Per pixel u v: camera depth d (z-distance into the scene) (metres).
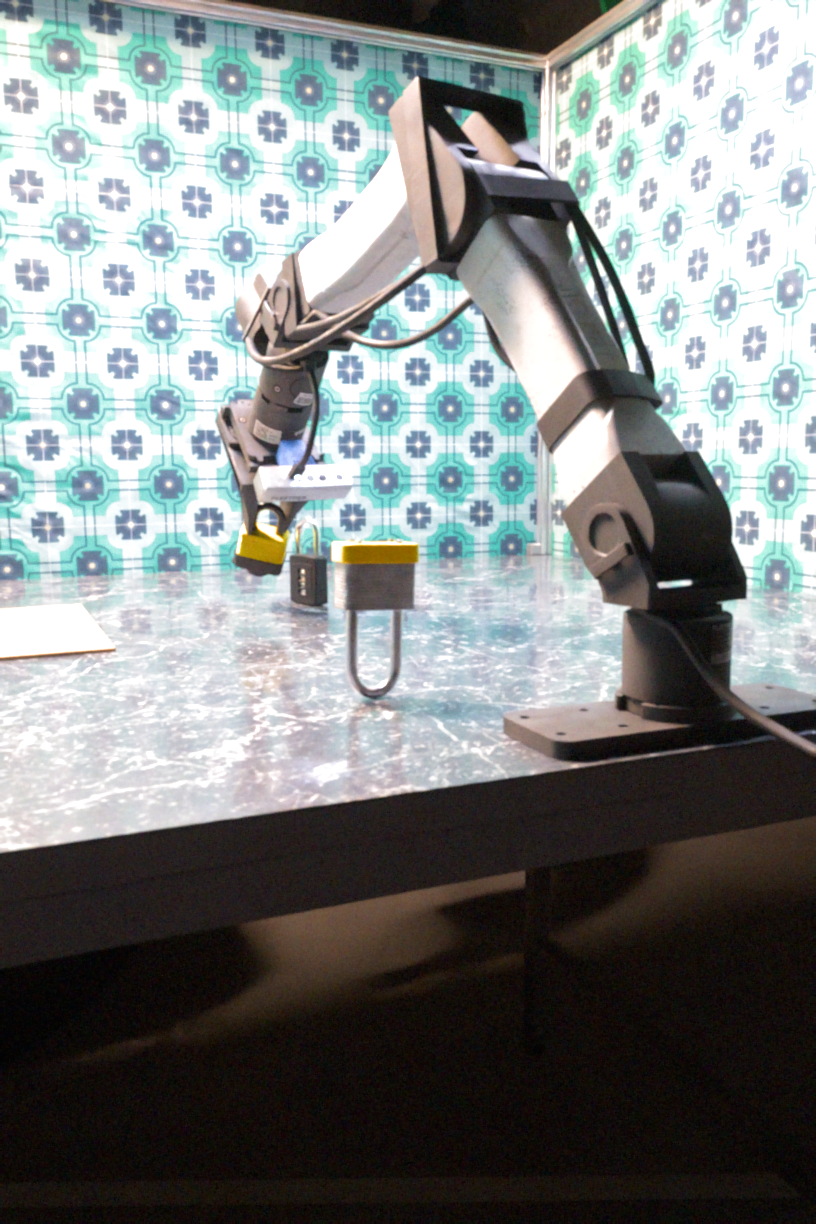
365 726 0.611
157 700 0.683
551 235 0.670
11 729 0.612
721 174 1.277
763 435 1.240
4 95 1.320
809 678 0.734
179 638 0.923
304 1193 1.475
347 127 1.500
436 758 0.544
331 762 0.539
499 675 0.753
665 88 1.364
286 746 0.570
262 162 1.459
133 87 1.379
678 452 0.609
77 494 1.420
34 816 0.460
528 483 1.699
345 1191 1.478
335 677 0.751
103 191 1.382
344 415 1.558
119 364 1.419
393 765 0.533
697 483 0.602
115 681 0.744
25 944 0.438
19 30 1.316
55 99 1.344
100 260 1.392
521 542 1.709
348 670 0.672
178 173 1.416
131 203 1.398
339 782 0.505
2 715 0.646
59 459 1.405
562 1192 1.472
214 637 0.927
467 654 0.835
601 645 0.871
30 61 1.326
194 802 0.477
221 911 0.471
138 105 1.384
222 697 0.690
